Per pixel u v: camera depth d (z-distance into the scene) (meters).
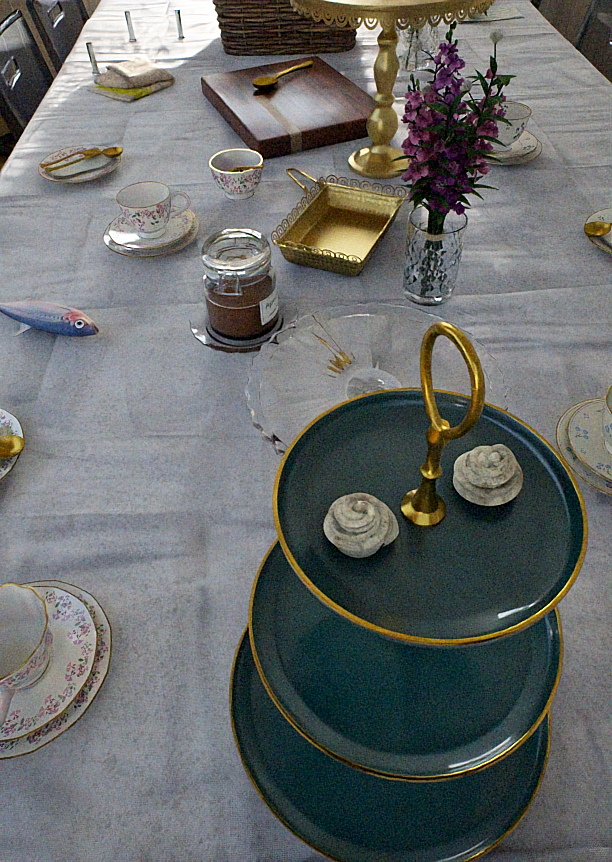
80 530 0.659
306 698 0.389
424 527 0.317
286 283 0.944
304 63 1.427
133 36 1.739
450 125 0.739
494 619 0.281
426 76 1.493
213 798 0.486
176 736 0.518
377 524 0.297
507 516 0.321
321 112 1.272
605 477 0.650
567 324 0.856
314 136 1.228
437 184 0.765
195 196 1.137
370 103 1.294
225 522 0.659
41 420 0.770
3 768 0.506
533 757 0.485
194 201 1.125
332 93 1.338
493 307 0.887
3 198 1.155
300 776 0.485
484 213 1.060
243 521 0.659
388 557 0.307
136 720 0.528
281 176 1.177
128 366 0.831
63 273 0.985
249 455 0.720
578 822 0.467
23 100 3.295
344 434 0.361
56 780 0.499
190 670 0.555
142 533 0.654
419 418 0.368
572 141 1.231
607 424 0.650
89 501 0.684
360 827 0.461
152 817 0.479
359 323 0.873
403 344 0.840
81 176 1.194
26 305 0.891
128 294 0.940
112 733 0.521
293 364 0.821
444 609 0.288
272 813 0.458
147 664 0.560
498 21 1.745
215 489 0.689
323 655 0.407
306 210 1.021
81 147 1.261
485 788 0.475
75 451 0.734
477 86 1.439
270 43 1.606
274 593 0.437
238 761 0.503
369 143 1.259
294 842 0.465
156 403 0.782
